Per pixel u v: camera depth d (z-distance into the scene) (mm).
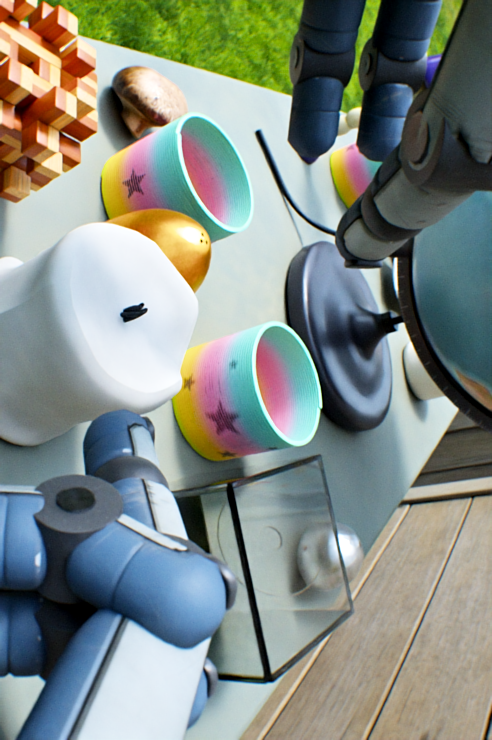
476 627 724
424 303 412
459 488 1139
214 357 325
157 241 260
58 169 234
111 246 222
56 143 222
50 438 249
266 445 319
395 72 179
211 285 393
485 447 1306
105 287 211
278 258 478
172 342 238
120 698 79
